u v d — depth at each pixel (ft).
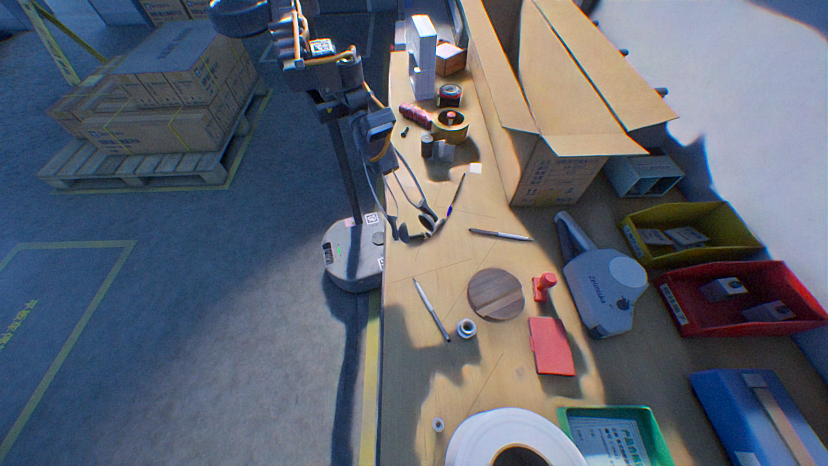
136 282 4.696
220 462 3.320
